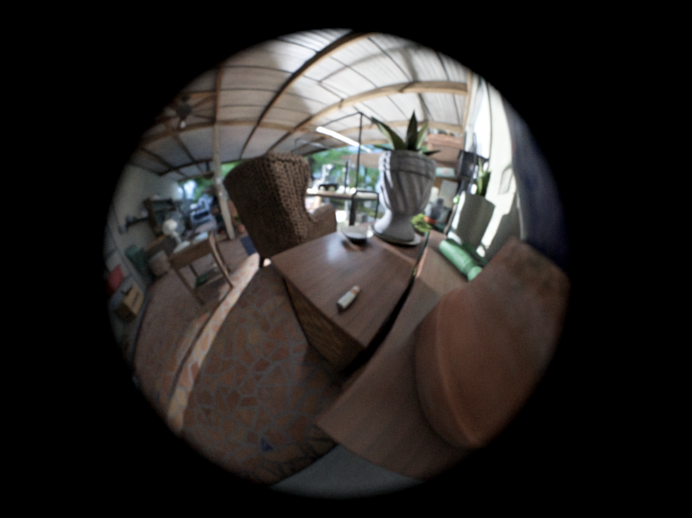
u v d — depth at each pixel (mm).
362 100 745
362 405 57
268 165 421
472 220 230
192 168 1688
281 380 460
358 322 162
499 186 170
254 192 571
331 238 391
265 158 395
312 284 220
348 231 420
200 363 353
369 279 238
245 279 1096
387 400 58
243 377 411
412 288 170
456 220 295
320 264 272
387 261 295
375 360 90
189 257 555
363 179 4022
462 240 280
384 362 87
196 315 626
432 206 856
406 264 289
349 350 197
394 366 83
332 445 186
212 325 615
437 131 711
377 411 51
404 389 63
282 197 573
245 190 569
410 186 272
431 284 175
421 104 555
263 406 310
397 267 276
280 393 397
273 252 1007
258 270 1230
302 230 783
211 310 717
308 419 302
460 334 54
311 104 933
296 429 244
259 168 434
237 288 981
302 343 672
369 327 155
